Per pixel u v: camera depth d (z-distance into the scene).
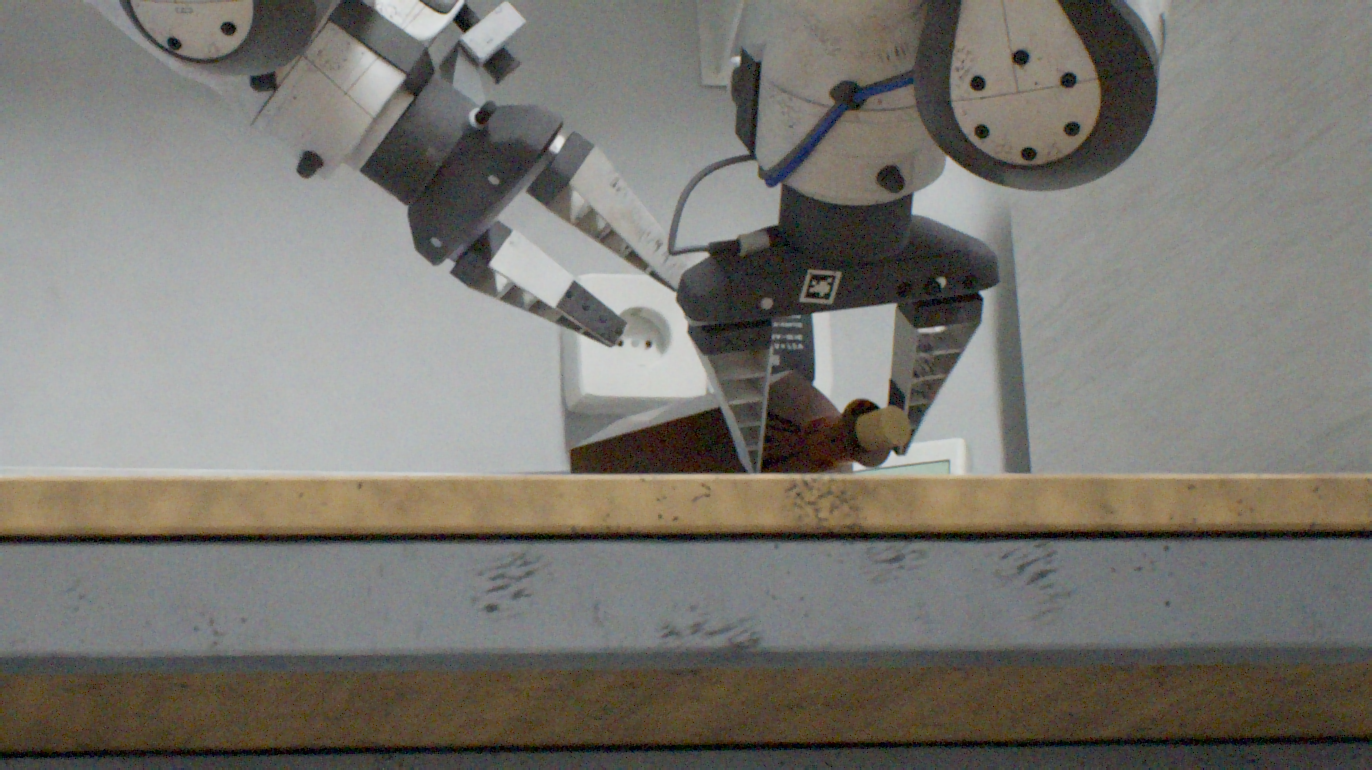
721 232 2.187
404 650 0.877
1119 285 1.969
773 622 0.889
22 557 0.872
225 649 0.871
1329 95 1.707
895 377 1.613
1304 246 1.731
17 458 2.061
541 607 0.883
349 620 0.877
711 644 0.885
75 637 0.868
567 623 0.883
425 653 0.878
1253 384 1.787
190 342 2.101
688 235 2.182
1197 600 0.903
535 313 1.669
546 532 0.889
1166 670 1.153
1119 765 1.320
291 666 0.892
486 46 1.624
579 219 1.571
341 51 1.571
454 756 1.292
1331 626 0.905
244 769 1.282
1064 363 2.051
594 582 0.887
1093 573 0.902
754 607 0.889
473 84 1.622
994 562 0.900
